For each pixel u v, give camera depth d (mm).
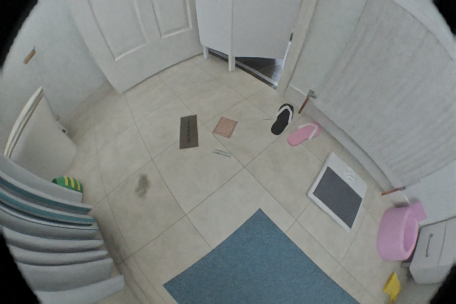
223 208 455
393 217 342
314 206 459
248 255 374
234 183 501
